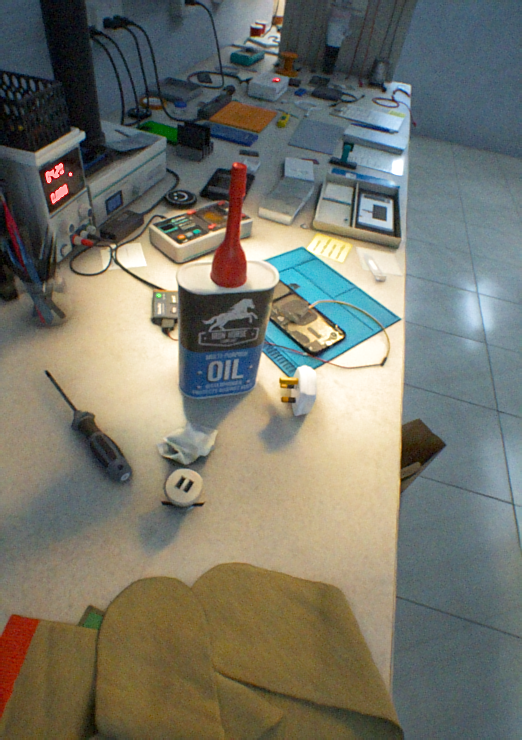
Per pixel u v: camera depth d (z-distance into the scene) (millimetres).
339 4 1589
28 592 356
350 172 1035
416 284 2137
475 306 2071
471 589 1159
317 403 532
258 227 804
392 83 1713
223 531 410
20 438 450
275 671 335
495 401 1652
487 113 3510
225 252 383
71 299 606
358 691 328
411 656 1035
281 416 512
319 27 1655
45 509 404
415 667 1020
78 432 464
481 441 1511
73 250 686
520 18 3049
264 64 1666
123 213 744
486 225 2695
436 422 1545
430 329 1906
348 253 779
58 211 612
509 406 1644
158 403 503
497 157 3621
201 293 390
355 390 554
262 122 1190
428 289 2120
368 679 333
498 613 1126
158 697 309
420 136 3744
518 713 981
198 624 347
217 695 311
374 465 481
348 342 613
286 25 1679
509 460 1470
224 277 395
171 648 331
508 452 1493
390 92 1611
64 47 622
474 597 1146
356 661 341
